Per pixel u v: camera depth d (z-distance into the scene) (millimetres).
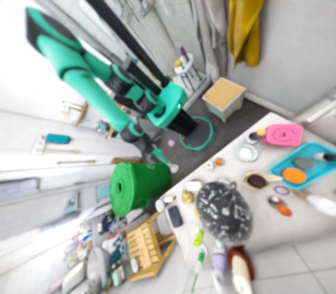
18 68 977
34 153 1037
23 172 1078
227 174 505
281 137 375
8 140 984
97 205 1900
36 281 2008
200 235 483
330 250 277
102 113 258
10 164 964
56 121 1472
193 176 616
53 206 1516
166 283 576
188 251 561
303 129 375
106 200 2049
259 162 437
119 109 282
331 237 299
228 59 939
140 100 453
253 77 884
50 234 1707
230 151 514
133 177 1025
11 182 1133
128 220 2211
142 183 1101
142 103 456
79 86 224
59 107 1370
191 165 1506
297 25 461
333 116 269
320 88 582
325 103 402
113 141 2008
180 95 510
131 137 286
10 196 1212
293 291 256
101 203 1955
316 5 386
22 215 1287
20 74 1008
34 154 1038
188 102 1600
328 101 399
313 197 281
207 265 491
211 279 420
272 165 410
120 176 1177
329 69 494
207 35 715
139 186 1055
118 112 272
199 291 408
